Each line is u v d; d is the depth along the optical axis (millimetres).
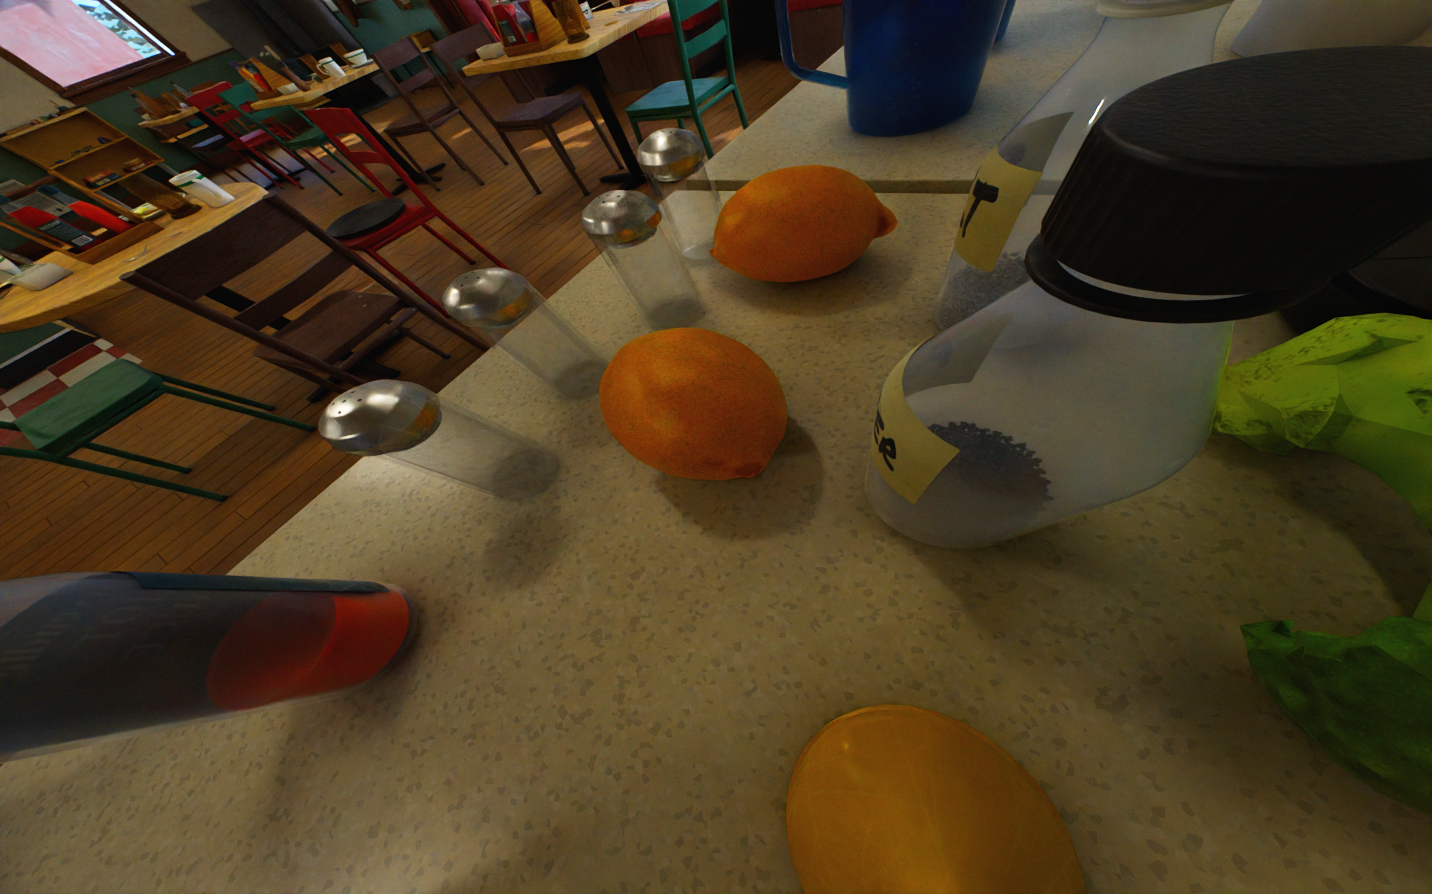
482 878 128
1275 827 102
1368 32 269
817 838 106
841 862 98
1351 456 116
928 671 134
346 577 204
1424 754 70
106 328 2888
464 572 191
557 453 222
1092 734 118
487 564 191
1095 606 135
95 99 4627
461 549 199
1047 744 119
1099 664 127
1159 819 107
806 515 173
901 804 100
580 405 240
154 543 1506
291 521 234
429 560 199
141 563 1460
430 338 1930
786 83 2914
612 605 168
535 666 161
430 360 1824
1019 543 151
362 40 5429
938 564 152
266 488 1554
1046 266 55
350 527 222
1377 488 138
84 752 179
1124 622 131
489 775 143
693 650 152
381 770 151
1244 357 174
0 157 4342
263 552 224
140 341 2627
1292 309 172
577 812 132
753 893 114
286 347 1053
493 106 4319
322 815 146
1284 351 132
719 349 153
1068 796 112
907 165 318
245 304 1512
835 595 153
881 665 138
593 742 142
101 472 1303
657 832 125
